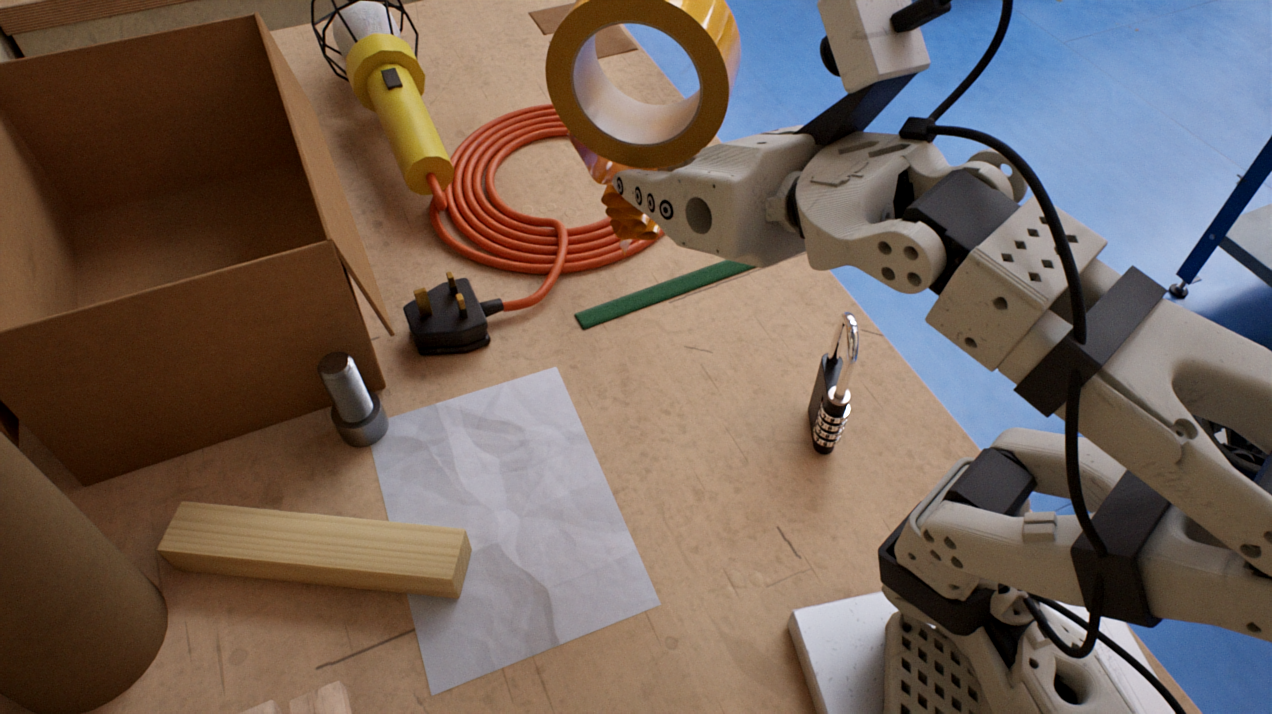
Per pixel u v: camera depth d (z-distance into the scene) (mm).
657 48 2489
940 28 2592
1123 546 278
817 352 578
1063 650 329
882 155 315
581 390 553
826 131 331
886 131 2247
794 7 2657
